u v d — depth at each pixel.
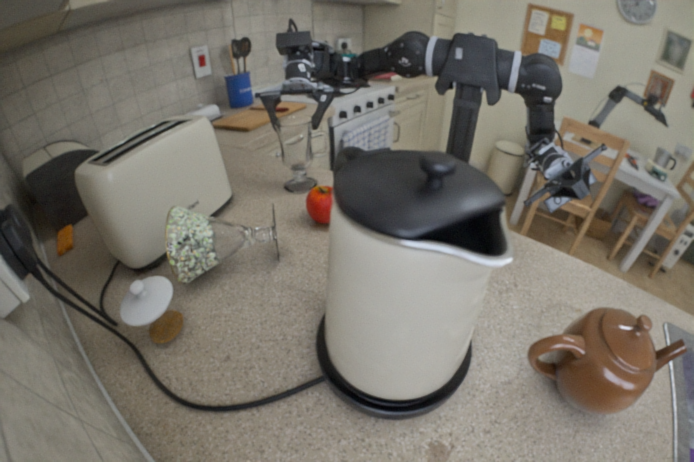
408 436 0.269
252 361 0.326
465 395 0.299
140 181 0.353
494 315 0.378
